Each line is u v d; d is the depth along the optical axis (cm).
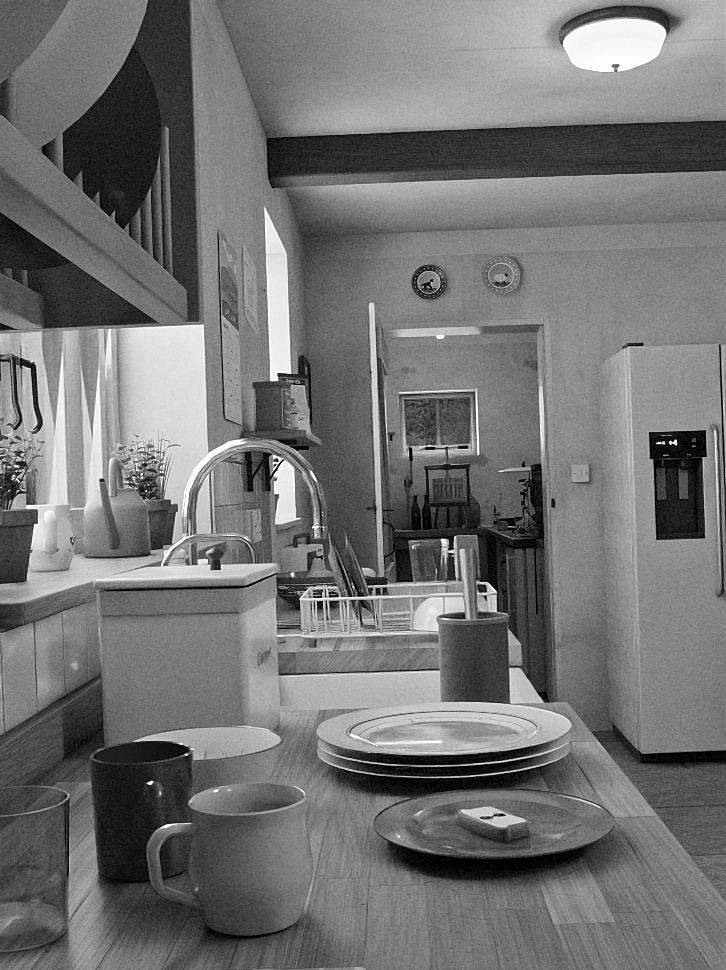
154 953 73.8
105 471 248.4
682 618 479.0
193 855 77.1
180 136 103.2
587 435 559.3
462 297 560.9
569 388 559.6
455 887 84.4
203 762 101.0
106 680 129.4
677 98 374.5
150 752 95.2
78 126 69.6
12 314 95.2
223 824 75.5
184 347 256.1
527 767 112.5
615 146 400.0
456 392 910.4
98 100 69.5
